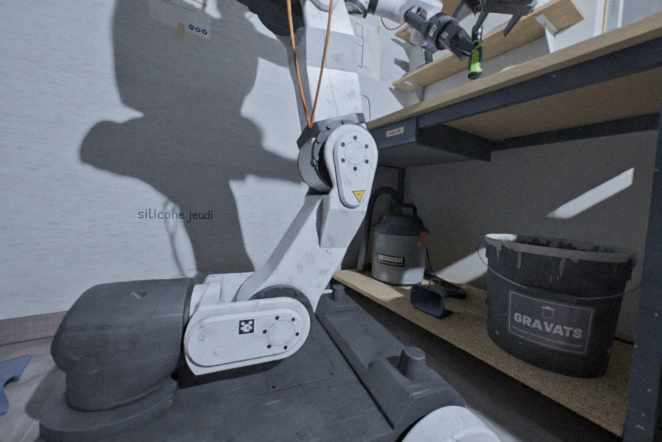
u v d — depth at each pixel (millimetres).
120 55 907
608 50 477
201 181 1072
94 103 879
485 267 1233
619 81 586
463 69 1330
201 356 390
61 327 359
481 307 980
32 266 828
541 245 825
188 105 1028
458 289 1084
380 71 1547
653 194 432
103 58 884
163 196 1004
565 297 566
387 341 586
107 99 896
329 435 368
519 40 1080
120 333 370
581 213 942
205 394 432
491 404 657
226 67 1092
